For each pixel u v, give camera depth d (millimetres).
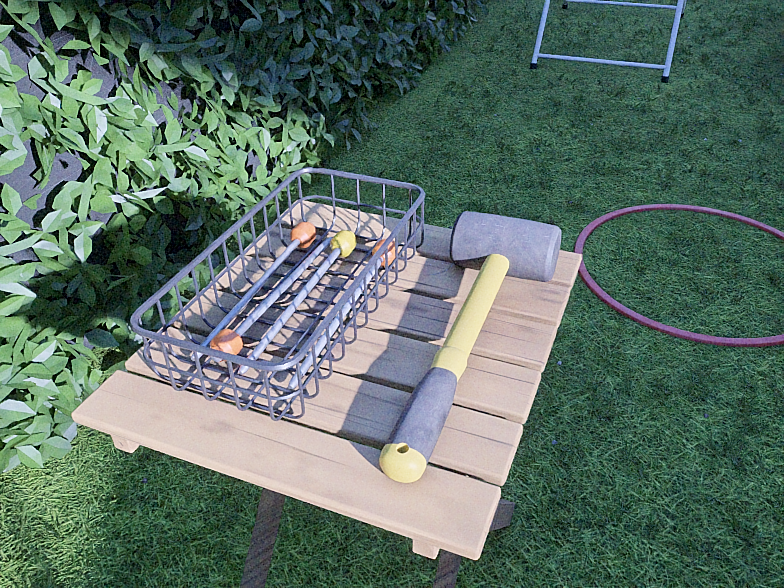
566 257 730
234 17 1345
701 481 1024
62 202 1024
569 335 1296
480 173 1832
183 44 1184
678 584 894
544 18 2483
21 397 1046
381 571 915
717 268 1464
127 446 563
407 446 496
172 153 1306
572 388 1183
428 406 521
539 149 1942
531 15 3042
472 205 1696
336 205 1705
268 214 1620
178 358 604
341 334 577
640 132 2028
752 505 989
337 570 917
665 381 1194
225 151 1429
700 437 1092
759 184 1761
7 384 971
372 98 2276
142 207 1270
